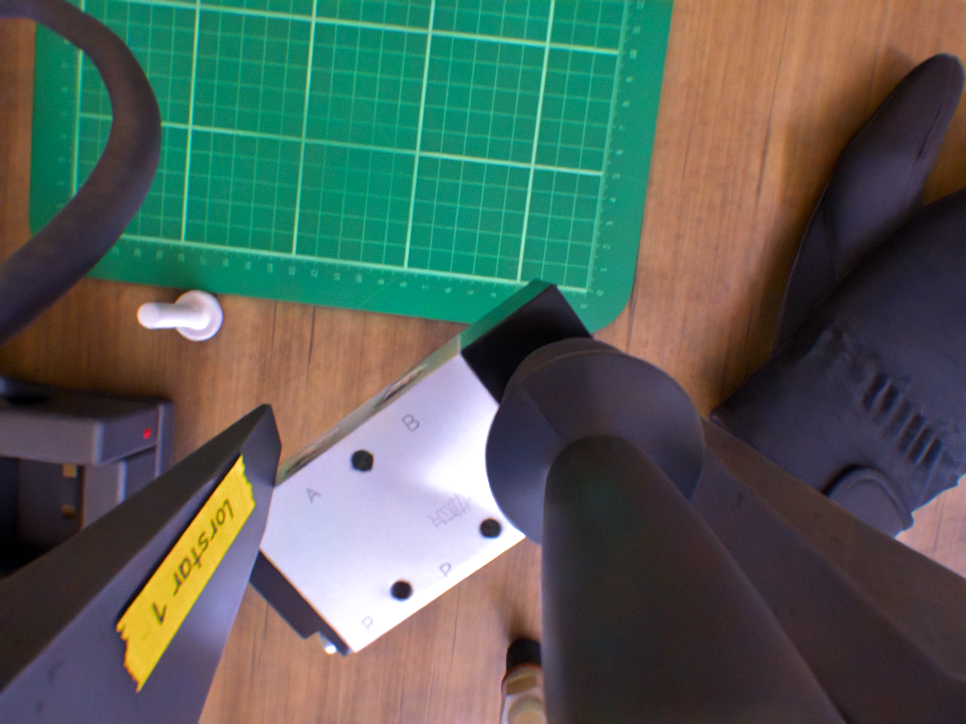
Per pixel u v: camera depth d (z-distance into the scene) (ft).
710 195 0.783
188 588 0.235
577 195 0.779
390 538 0.329
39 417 0.674
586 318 0.795
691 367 0.806
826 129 0.770
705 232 0.788
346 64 0.772
